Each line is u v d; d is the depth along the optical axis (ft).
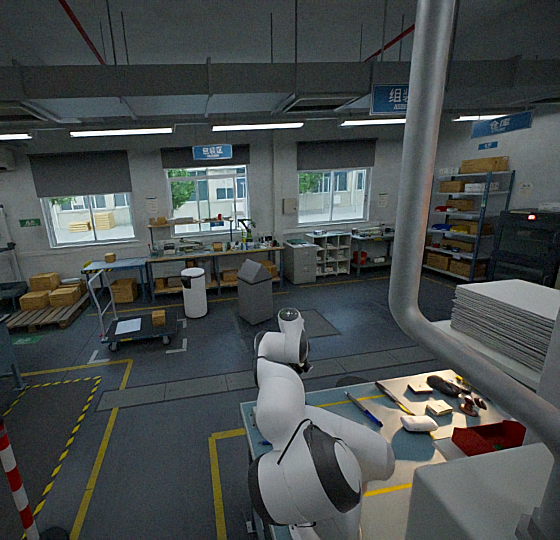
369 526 2.451
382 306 11.544
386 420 3.516
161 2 5.790
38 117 5.783
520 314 1.583
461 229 13.343
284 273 16.274
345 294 13.029
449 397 3.812
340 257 15.874
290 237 16.235
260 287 10.465
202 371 8.151
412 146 0.723
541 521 0.585
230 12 6.268
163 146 14.110
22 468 5.524
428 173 0.719
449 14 0.632
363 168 16.090
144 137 13.889
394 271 0.824
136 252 15.212
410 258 0.780
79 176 13.860
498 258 11.387
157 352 9.288
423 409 3.644
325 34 7.464
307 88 5.560
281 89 5.498
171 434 6.090
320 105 6.468
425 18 0.653
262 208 15.589
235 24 6.738
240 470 5.211
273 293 13.737
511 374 1.569
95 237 14.958
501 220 11.154
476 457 0.804
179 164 14.368
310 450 1.445
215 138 14.359
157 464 5.435
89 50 7.472
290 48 8.099
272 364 2.176
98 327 11.373
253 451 3.230
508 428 2.111
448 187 13.802
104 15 6.081
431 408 3.585
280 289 14.214
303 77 5.501
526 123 8.740
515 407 0.593
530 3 6.500
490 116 10.491
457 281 13.697
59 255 14.692
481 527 0.644
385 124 15.403
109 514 4.632
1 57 5.975
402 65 5.706
